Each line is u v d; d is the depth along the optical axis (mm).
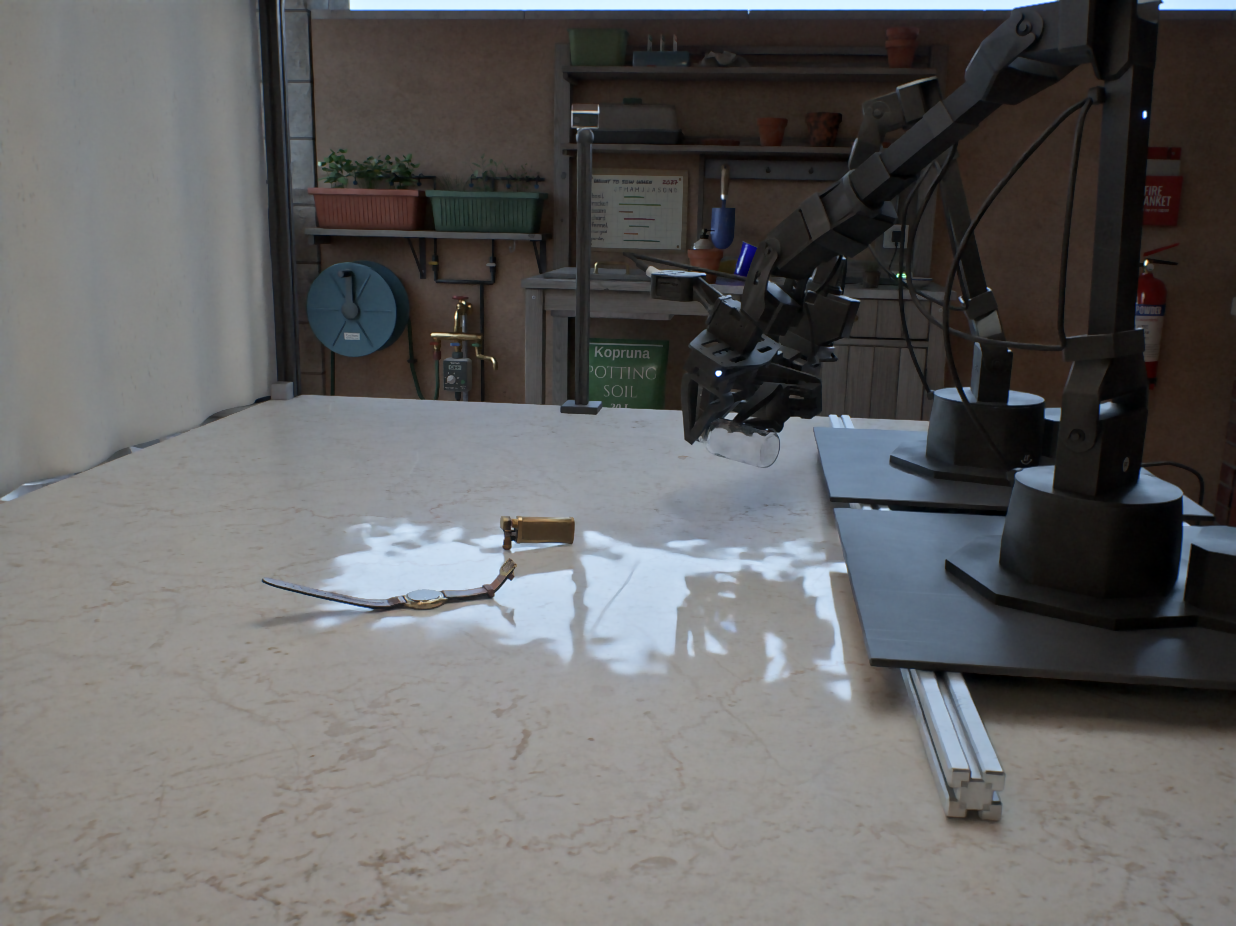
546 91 4097
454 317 4198
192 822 582
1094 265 827
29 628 838
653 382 4065
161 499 1205
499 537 1093
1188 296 3969
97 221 1359
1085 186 3932
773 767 653
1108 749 684
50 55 1235
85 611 875
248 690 740
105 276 1385
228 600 906
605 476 1350
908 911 521
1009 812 609
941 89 3848
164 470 1333
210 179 1646
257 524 1120
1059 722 719
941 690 704
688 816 598
